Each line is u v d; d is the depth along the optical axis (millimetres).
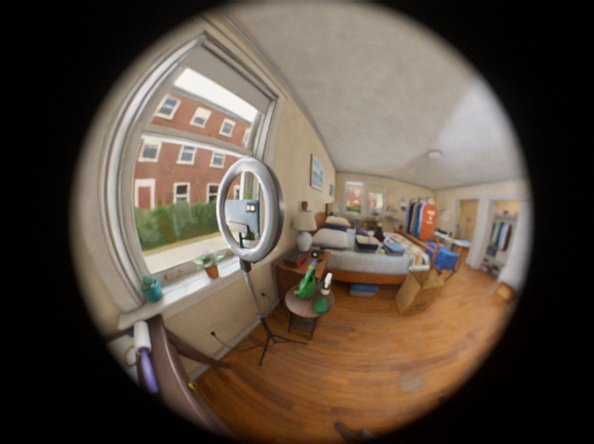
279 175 822
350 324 619
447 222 1305
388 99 344
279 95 469
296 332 586
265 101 450
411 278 607
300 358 308
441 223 1653
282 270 824
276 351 358
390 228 3491
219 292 374
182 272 241
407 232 1526
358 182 3849
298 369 206
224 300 390
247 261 245
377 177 3453
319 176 1808
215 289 343
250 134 569
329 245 1206
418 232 1194
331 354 326
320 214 1915
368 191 3771
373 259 985
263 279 755
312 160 1408
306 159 1272
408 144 921
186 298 157
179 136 140
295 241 1255
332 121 1153
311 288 540
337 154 2489
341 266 1149
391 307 647
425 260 626
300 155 1103
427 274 553
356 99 557
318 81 407
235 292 482
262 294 709
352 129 1244
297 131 941
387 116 614
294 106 750
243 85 219
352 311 792
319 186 1862
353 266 1089
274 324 657
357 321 634
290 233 1121
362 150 1917
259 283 708
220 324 298
